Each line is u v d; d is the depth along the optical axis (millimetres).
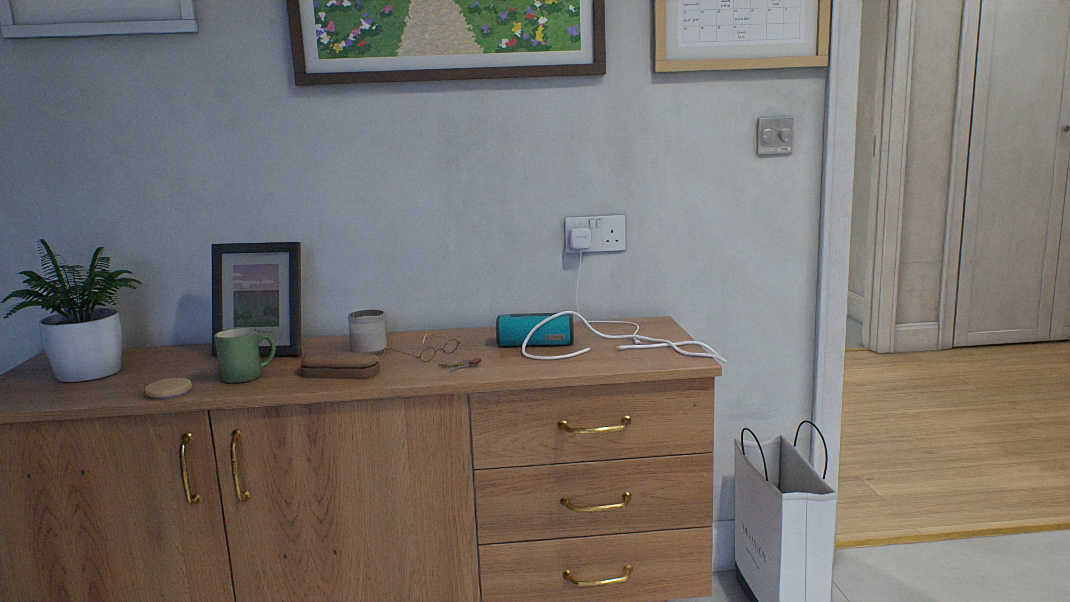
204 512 1609
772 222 2022
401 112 1884
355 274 1960
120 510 1593
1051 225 3966
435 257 1967
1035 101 3826
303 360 1656
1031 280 4030
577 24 1862
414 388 1577
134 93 1824
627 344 1797
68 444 1554
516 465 1645
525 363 1690
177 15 1784
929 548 2285
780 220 2022
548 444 1641
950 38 3737
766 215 2016
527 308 2016
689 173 1976
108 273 1779
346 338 1937
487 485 1650
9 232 1868
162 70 1818
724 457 2156
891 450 2929
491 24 1846
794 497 1783
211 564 1636
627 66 1905
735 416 2132
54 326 1638
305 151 1885
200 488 1598
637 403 1638
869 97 4415
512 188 1946
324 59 1832
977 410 3268
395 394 1577
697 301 2051
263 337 1663
